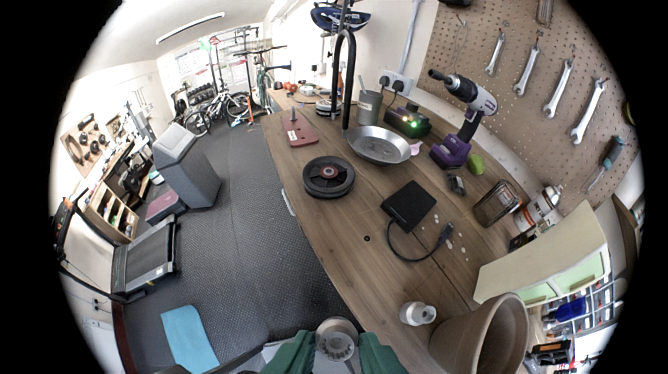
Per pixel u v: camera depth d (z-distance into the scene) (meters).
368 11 0.348
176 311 0.438
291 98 0.691
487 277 0.146
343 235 0.201
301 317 0.746
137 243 0.484
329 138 0.345
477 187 0.314
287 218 1.179
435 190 0.278
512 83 0.152
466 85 0.152
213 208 1.113
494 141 0.301
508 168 0.287
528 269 0.077
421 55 0.351
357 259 0.182
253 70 2.980
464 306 0.140
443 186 0.290
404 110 0.402
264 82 1.019
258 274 0.870
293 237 1.088
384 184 0.269
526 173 0.231
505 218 0.259
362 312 0.141
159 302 0.400
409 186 0.255
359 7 0.355
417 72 0.411
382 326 0.131
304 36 0.856
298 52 1.088
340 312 0.800
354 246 0.193
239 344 0.517
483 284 0.145
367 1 0.302
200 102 2.350
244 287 0.787
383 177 0.280
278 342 0.530
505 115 0.221
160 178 1.070
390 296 0.155
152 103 1.024
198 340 0.396
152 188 1.056
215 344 0.445
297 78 1.382
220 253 0.888
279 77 2.032
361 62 0.600
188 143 0.722
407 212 0.220
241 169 1.461
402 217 0.213
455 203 0.263
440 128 0.442
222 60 2.099
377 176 0.280
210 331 0.495
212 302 0.641
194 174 0.837
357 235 0.203
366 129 0.343
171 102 1.791
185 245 0.824
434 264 0.183
